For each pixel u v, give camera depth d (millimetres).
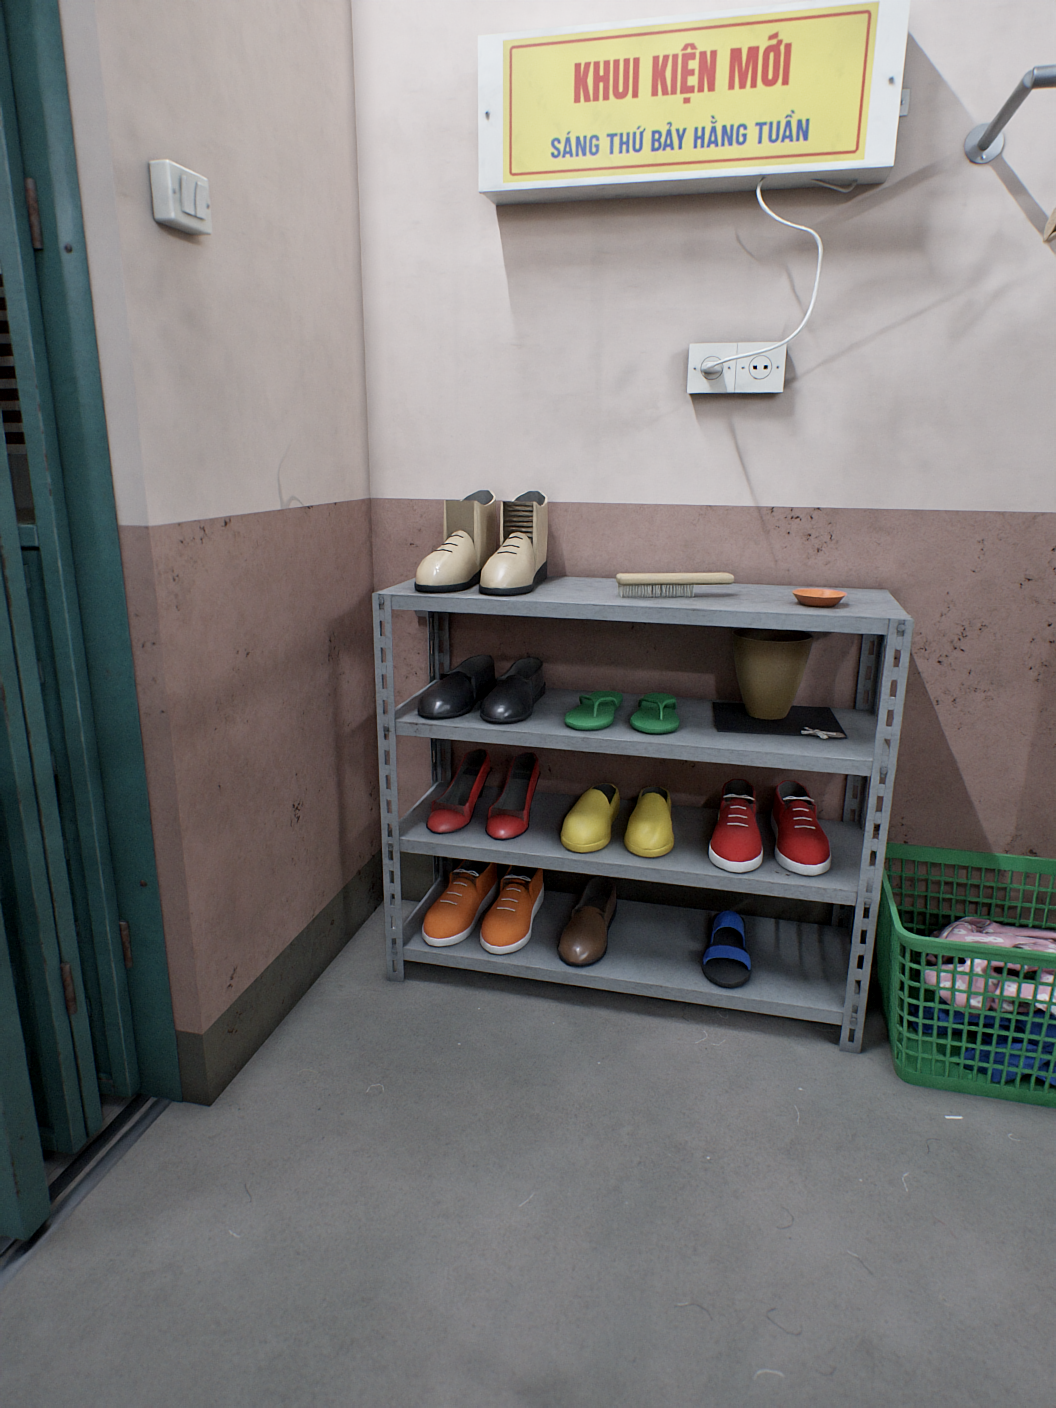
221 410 1390
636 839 1694
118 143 1134
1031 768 1757
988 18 1471
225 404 1399
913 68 1513
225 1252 1233
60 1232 1262
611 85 1533
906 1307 1160
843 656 1789
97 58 1096
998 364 1594
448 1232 1267
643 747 1597
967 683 1745
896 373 1637
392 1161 1391
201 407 1340
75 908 1423
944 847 1838
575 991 1828
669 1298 1171
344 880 1959
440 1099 1524
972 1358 1096
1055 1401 1047
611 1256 1231
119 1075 1481
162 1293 1173
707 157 1526
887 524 1706
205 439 1355
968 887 1781
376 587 1997
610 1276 1201
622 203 1675
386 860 1787
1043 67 1231
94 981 1455
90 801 1349
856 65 1441
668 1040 1679
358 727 1972
